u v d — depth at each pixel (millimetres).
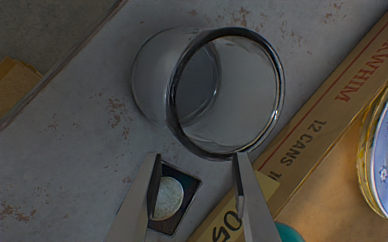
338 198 419
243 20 323
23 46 922
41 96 265
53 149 277
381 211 409
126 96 292
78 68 272
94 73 278
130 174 308
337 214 424
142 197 137
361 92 333
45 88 265
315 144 324
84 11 965
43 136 272
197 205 343
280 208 306
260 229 120
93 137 288
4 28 898
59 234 293
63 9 943
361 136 383
